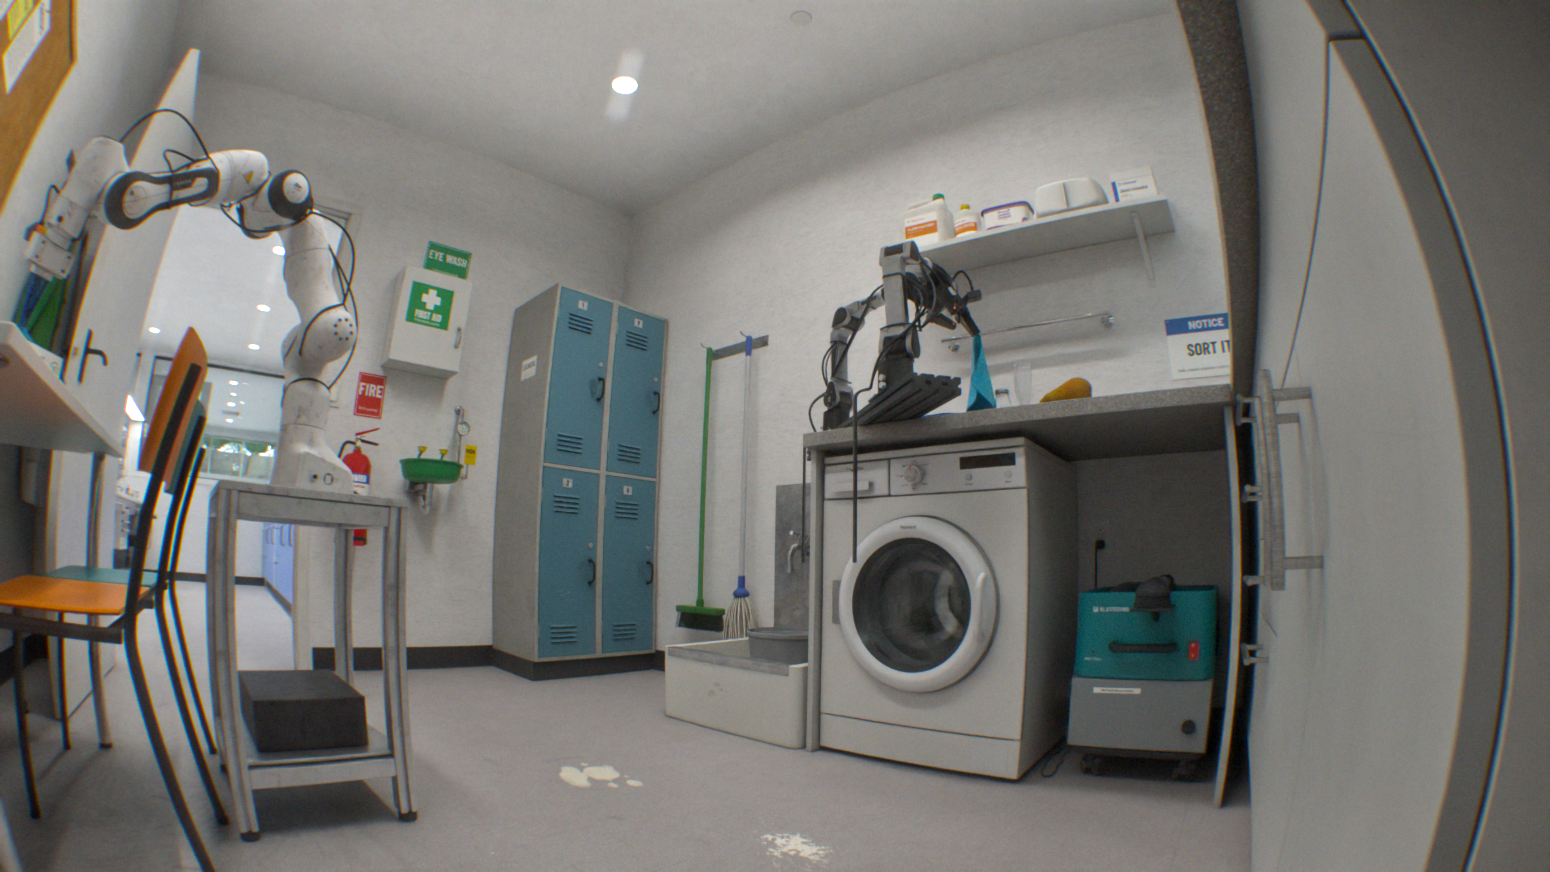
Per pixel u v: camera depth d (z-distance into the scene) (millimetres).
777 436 2695
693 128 2745
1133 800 1175
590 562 2802
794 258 2724
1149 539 1716
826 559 1799
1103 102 1825
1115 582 1774
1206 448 1571
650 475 3106
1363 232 160
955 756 1490
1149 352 1744
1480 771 85
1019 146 2051
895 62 2232
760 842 1105
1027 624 1420
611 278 3490
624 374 3001
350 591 1280
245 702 904
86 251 1129
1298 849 293
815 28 2050
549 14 1862
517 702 2133
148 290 1452
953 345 2181
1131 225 1698
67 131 666
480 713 1910
